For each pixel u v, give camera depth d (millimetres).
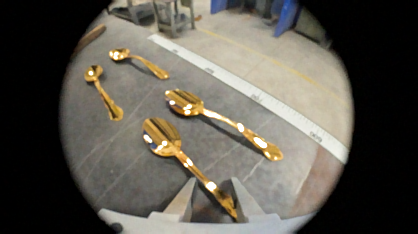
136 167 148
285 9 1631
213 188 119
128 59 264
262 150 151
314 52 1832
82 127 176
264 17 2476
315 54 1801
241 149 159
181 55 262
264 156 153
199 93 208
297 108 1250
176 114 187
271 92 1364
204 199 130
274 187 134
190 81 223
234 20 2379
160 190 135
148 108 193
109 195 130
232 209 116
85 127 176
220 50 1788
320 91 1378
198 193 134
